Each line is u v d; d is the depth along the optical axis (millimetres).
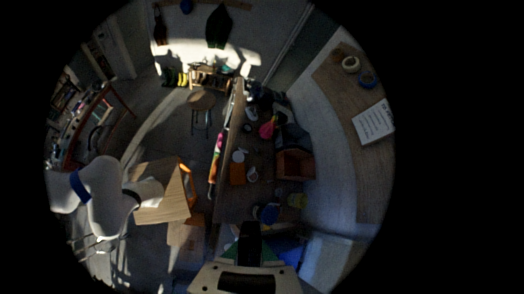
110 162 164
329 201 279
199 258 557
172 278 628
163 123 1357
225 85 1682
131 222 820
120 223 145
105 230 96
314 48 340
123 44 704
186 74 1506
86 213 557
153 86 1587
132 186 262
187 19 576
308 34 319
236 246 129
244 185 425
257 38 784
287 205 427
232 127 511
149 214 412
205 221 1048
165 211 440
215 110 1603
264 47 889
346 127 234
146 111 1369
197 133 1403
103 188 129
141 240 767
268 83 1362
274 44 789
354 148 191
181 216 450
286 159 512
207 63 1356
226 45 994
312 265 172
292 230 341
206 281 52
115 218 133
